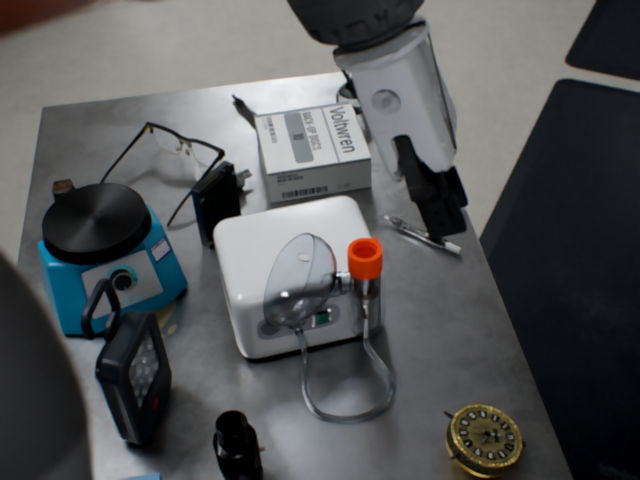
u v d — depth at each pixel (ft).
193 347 3.391
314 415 3.134
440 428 3.069
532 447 2.995
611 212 7.913
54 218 3.361
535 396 3.147
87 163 4.270
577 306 7.118
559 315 7.058
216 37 10.560
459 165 8.567
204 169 4.191
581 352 6.775
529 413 3.096
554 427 6.295
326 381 3.241
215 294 3.590
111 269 3.361
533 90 9.431
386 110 2.090
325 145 3.987
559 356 6.757
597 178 8.265
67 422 0.856
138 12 11.101
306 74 9.875
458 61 9.917
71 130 4.477
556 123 8.920
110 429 3.133
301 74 9.880
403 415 3.116
